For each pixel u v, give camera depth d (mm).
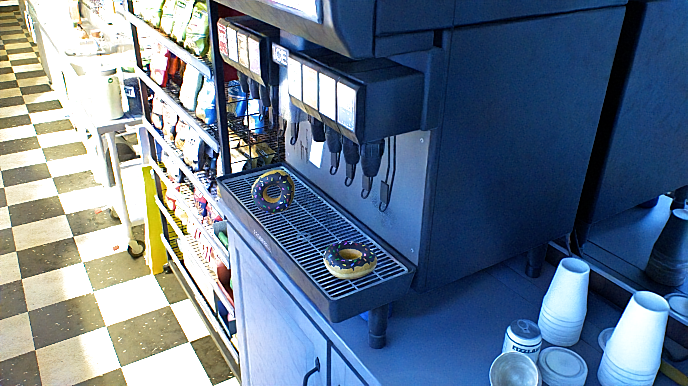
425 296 1315
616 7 1068
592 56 1086
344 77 865
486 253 1168
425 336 1196
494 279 1377
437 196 1012
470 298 1310
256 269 1595
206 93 1912
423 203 1018
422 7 822
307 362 1427
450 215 1054
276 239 1177
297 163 1442
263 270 1544
